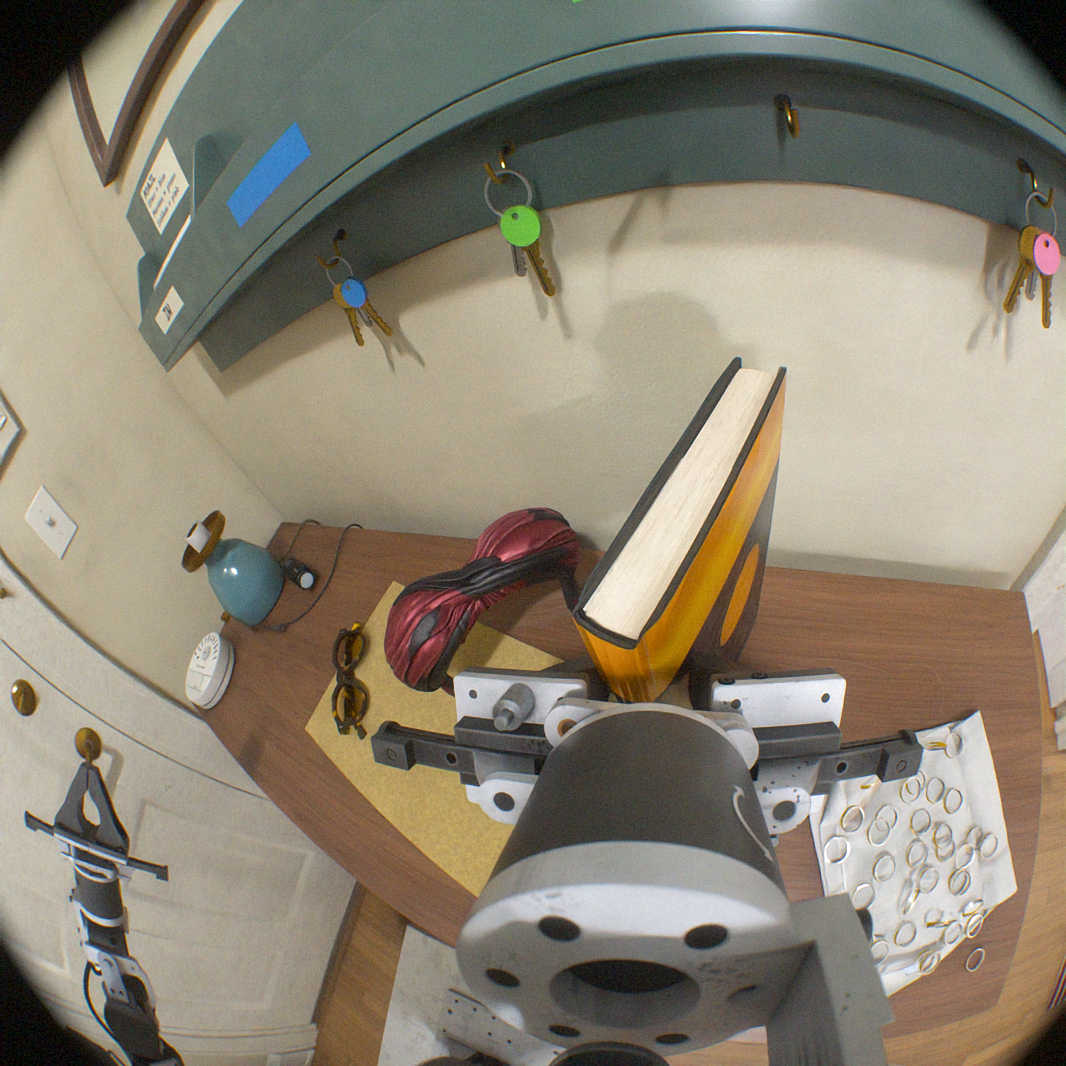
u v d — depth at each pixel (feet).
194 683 1.675
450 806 1.101
